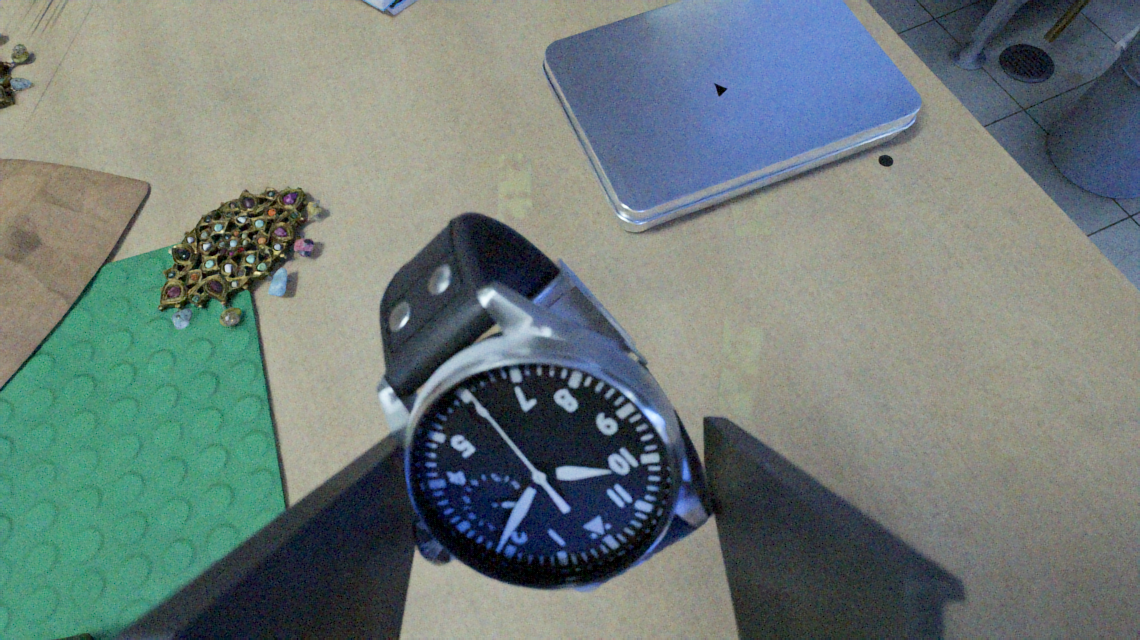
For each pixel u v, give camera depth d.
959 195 0.353
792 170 0.350
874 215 0.349
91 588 0.281
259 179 0.371
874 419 0.304
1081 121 1.295
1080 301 0.326
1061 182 1.361
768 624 0.085
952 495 0.289
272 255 0.342
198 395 0.315
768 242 0.345
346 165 0.373
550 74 0.368
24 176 0.365
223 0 0.431
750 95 0.352
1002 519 0.285
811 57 0.362
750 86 0.355
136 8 0.430
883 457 0.297
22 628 0.276
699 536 0.285
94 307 0.337
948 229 0.345
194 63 0.409
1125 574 0.275
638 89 0.357
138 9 0.430
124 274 0.344
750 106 0.349
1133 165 1.248
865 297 0.330
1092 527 0.282
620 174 0.334
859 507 0.288
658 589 0.277
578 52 0.369
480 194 0.363
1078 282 0.330
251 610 0.054
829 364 0.316
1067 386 0.308
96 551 0.287
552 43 0.372
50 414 0.314
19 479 0.301
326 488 0.078
